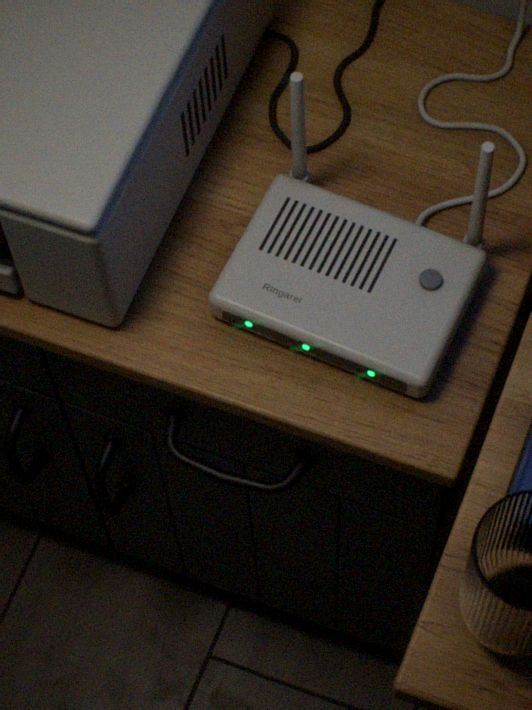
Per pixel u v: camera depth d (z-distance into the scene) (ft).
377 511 4.613
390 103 4.604
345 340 4.138
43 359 4.567
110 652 6.073
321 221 4.299
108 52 4.053
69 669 6.049
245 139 4.568
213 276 4.373
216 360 4.260
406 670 3.533
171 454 4.460
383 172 4.500
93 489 5.448
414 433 4.143
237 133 4.578
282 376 4.231
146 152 4.004
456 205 4.434
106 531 5.865
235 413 4.254
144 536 5.693
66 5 4.128
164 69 4.021
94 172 3.892
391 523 4.646
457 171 4.492
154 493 5.226
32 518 6.051
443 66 4.656
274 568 5.444
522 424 3.785
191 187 4.504
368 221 4.293
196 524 5.344
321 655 6.035
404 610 5.315
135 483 5.211
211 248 4.413
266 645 6.062
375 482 4.415
